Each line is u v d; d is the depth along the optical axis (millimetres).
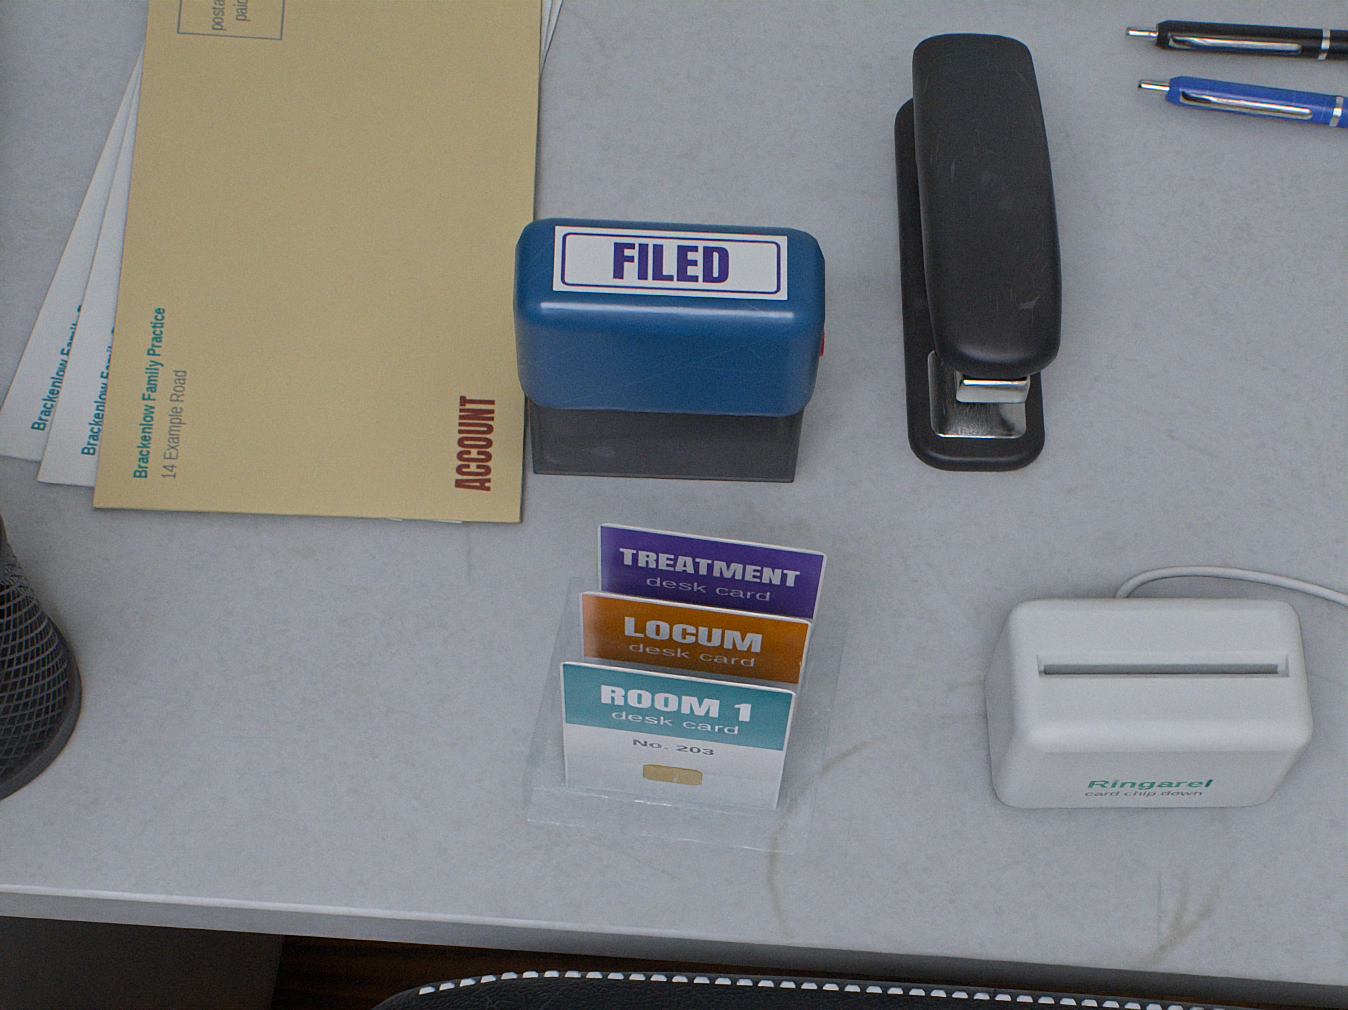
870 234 789
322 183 774
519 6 809
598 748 667
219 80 787
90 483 726
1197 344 781
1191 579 746
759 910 690
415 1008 634
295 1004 1417
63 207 768
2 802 687
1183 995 713
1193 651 670
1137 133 813
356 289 759
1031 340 708
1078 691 662
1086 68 822
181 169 772
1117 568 745
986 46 768
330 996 1420
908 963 698
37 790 689
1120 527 751
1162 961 693
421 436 740
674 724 646
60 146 777
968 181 730
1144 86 813
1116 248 794
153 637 711
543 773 703
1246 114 816
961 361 709
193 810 690
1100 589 742
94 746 696
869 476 752
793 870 696
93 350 745
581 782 692
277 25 797
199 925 697
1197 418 770
